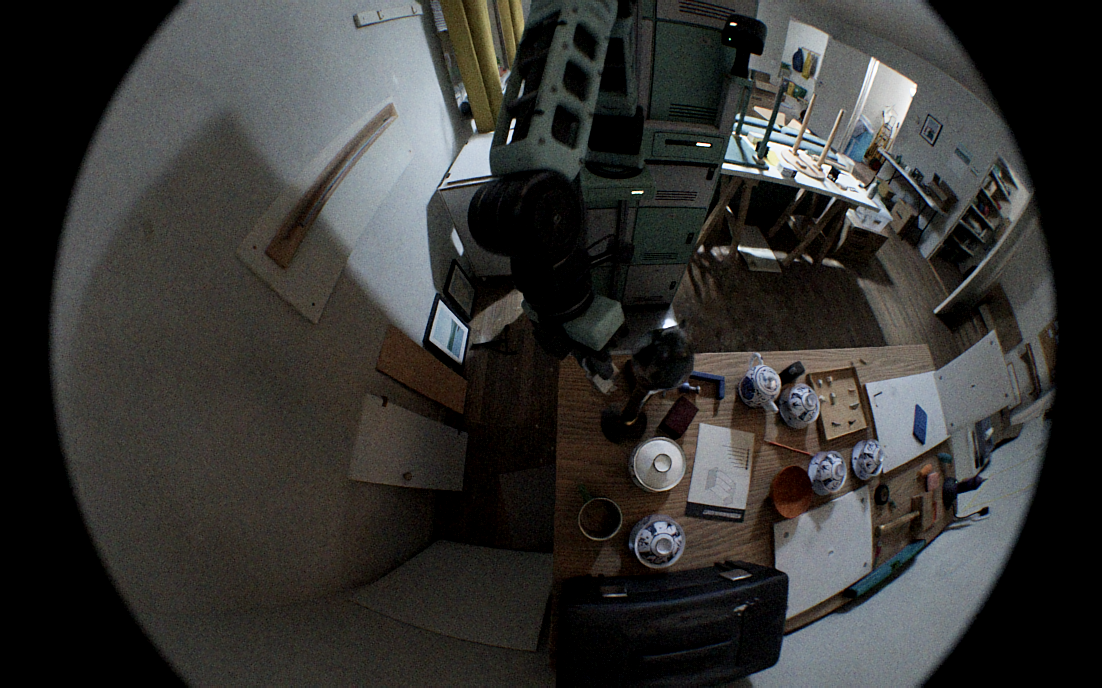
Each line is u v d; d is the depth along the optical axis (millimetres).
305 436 582
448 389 1341
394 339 1014
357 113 666
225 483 311
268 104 334
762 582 293
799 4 1356
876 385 541
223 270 348
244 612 204
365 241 845
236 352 394
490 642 478
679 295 1674
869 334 1383
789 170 1052
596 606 321
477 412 1446
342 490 685
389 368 974
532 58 174
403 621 494
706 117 599
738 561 429
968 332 942
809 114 928
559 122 190
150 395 170
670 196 860
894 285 1552
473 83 1219
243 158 329
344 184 678
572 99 180
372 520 790
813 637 254
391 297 1022
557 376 1503
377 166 818
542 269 239
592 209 922
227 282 362
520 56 184
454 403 1377
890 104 1726
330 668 205
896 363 570
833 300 1550
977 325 799
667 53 456
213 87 160
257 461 414
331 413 694
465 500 1236
